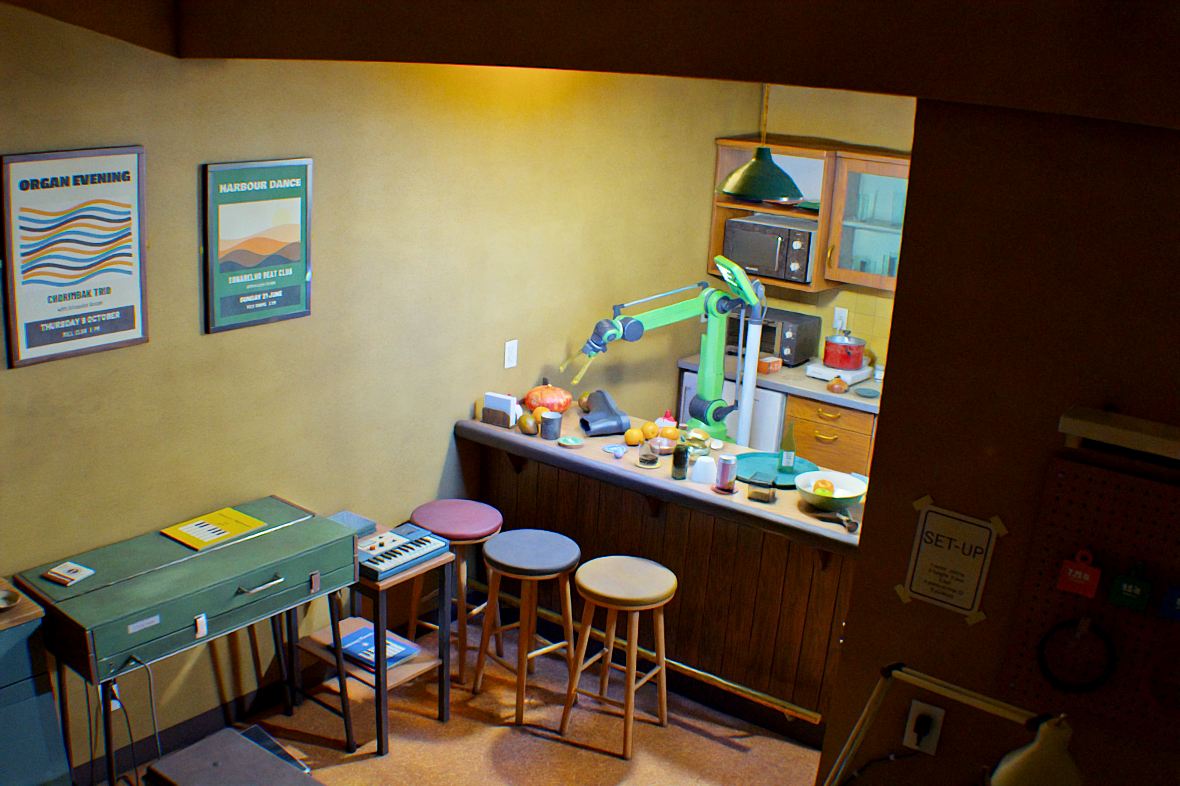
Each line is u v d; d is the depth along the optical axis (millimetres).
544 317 4733
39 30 2703
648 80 4947
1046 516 1881
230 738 2891
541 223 4578
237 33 2889
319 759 3637
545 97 4419
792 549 3801
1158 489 1753
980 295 1904
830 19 1922
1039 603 1916
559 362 4887
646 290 5308
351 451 4005
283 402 3701
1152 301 1725
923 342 1984
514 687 4197
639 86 4903
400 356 4101
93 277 3008
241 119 3309
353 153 3702
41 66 2737
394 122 3815
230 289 3407
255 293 3489
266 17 2806
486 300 4414
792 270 5448
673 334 5589
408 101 3844
